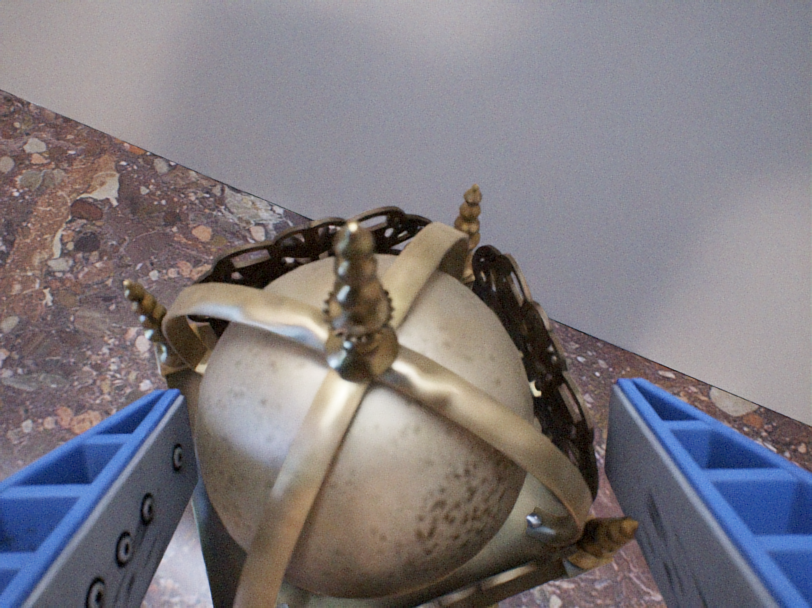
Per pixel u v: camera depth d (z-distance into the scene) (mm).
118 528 87
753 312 303
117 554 86
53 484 93
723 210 266
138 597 92
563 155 279
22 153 418
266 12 289
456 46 260
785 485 83
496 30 247
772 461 87
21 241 383
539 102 264
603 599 300
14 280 370
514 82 261
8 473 315
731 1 205
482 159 301
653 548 94
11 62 412
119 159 420
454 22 252
